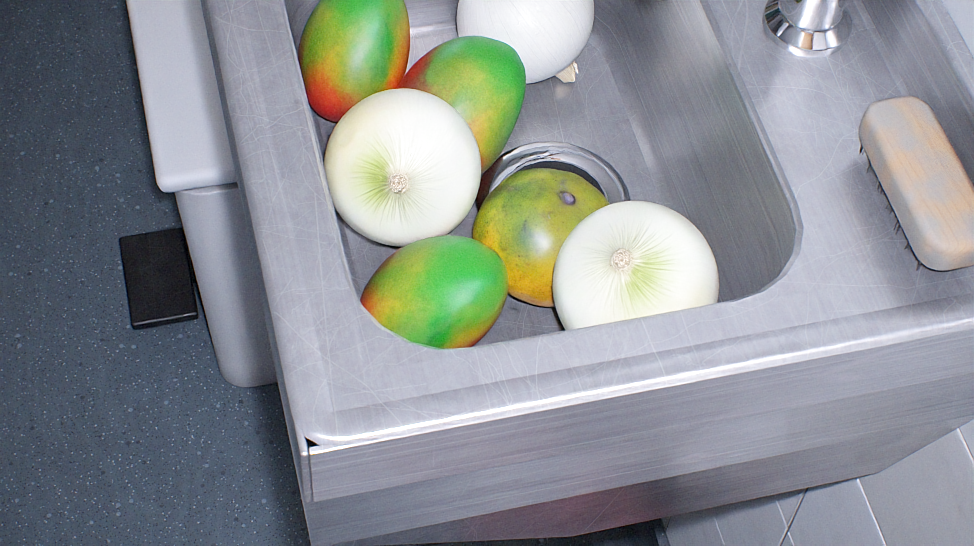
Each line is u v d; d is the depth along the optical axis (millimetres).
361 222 849
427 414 715
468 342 829
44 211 1846
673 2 914
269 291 750
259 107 812
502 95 911
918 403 820
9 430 1682
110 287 1791
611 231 795
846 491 1064
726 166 869
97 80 1964
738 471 855
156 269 1746
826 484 1097
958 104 793
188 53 1461
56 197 1859
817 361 750
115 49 1994
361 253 915
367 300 839
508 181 874
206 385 1726
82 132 1916
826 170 811
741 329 752
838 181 807
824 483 992
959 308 764
